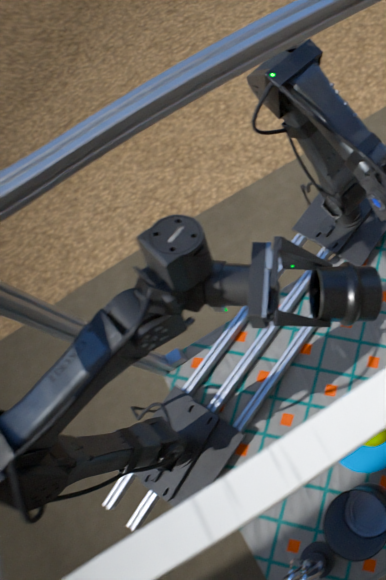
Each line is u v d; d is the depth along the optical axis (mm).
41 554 1578
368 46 2235
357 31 2270
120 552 321
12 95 2303
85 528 1597
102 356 522
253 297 583
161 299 535
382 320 1013
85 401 540
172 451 803
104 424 1714
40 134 2210
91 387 533
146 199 2040
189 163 2084
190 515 328
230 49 483
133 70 2294
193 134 2134
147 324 537
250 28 491
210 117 2158
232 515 326
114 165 2111
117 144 486
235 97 2186
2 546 1597
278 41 506
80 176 2107
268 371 993
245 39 495
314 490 914
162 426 814
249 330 1024
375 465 846
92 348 524
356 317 646
